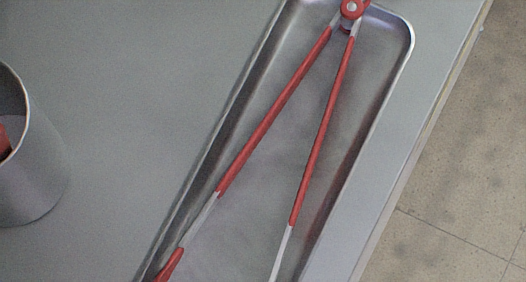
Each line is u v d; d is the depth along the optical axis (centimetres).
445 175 161.8
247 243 68.5
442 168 162.1
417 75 71.9
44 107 70.7
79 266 68.1
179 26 72.3
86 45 71.8
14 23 72.1
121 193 69.4
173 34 72.2
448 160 162.4
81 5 72.5
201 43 72.1
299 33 72.1
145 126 70.5
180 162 70.0
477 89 165.4
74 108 70.7
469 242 159.4
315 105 70.9
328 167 69.9
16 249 68.3
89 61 71.6
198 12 72.6
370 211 69.5
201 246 68.3
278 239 68.6
